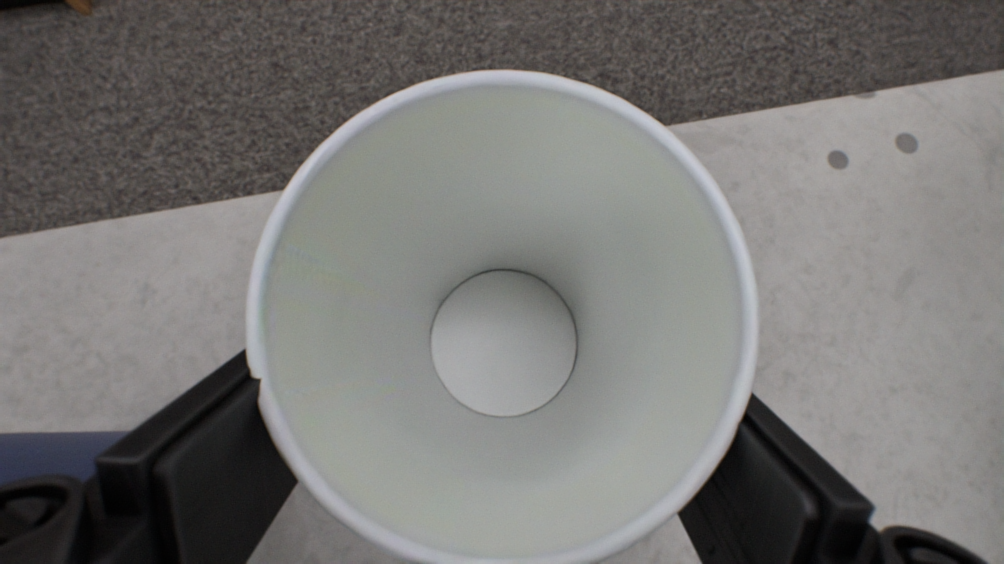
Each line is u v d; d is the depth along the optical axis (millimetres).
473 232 146
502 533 77
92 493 55
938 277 196
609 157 96
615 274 129
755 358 74
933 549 53
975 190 204
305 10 1075
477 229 145
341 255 99
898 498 177
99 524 51
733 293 79
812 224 200
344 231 97
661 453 82
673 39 1076
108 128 1005
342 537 171
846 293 194
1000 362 189
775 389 185
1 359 182
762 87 1054
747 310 76
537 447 126
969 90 215
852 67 1069
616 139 90
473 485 98
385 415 108
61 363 182
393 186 102
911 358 188
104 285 189
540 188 120
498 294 183
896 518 176
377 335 125
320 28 1066
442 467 103
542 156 106
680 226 92
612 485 84
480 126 96
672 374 96
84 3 1047
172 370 182
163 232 194
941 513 176
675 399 90
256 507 74
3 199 967
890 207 202
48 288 188
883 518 175
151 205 970
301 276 87
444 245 145
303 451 71
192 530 58
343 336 104
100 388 180
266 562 169
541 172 112
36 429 177
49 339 184
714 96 1047
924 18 1100
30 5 1062
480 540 74
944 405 185
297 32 1063
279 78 1037
